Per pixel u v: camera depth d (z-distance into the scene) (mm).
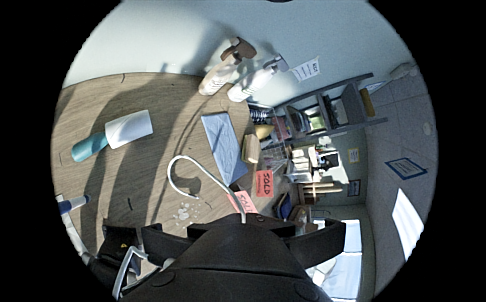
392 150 677
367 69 310
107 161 111
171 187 216
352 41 148
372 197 1419
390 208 589
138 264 67
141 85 174
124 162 143
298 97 853
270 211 1990
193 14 91
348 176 2289
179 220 208
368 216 1436
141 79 171
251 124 488
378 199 1089
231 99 412
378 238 646
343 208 2340
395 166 370
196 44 181
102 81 80
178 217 209
